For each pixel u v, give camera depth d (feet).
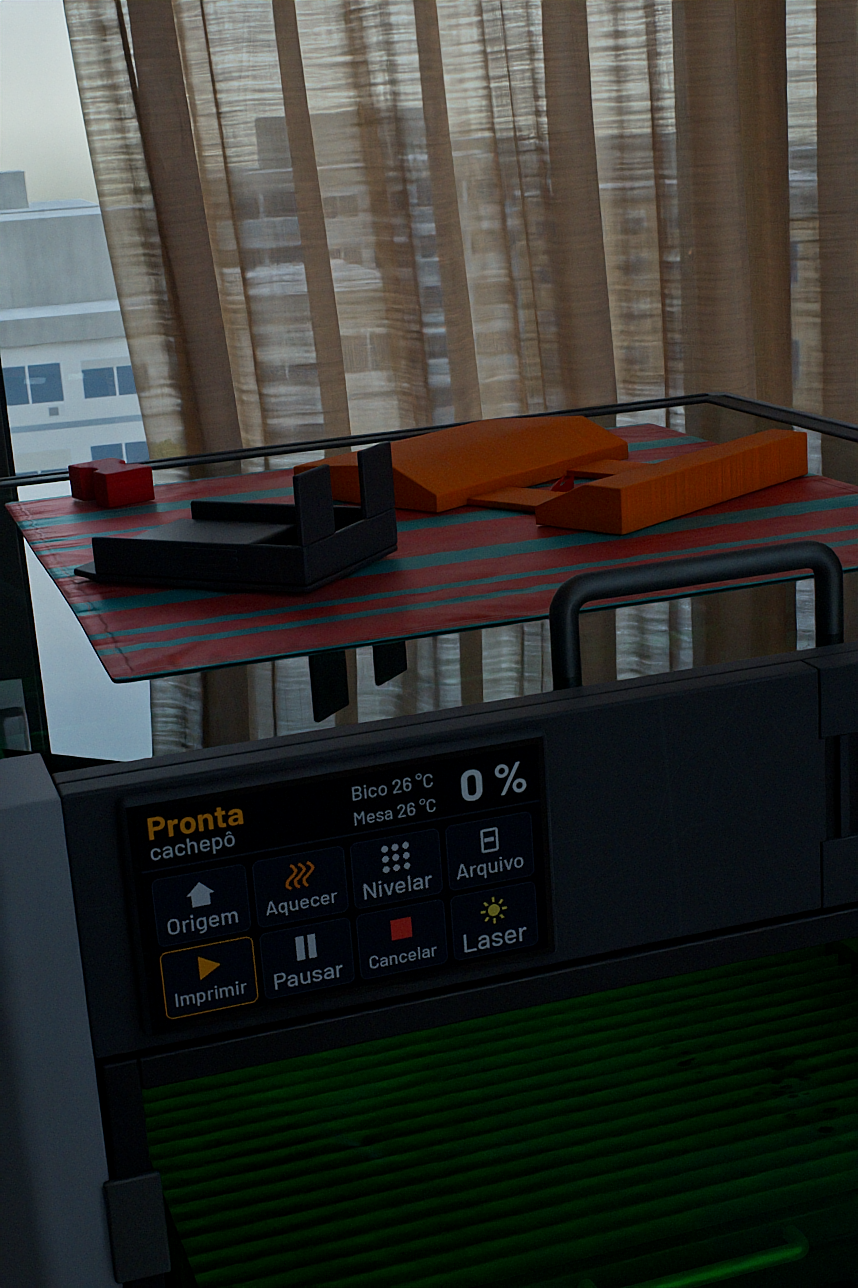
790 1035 2.737
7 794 1.678
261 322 3.556
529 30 3.556
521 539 2.521
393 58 3.463
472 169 3.804
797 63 3.735
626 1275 2.230
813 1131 2.494
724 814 1.880
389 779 1.740
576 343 3.701
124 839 1.679
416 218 3.542
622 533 2.493
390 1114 2.607
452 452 2.832
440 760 1.752
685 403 3.536
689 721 1.843
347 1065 2.747
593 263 3.673
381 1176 2.443
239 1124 2.627
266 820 1.711
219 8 3.369
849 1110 2.554
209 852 1.701
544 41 3.533
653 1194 2.390
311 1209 2.379
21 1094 1.718
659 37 3.649
